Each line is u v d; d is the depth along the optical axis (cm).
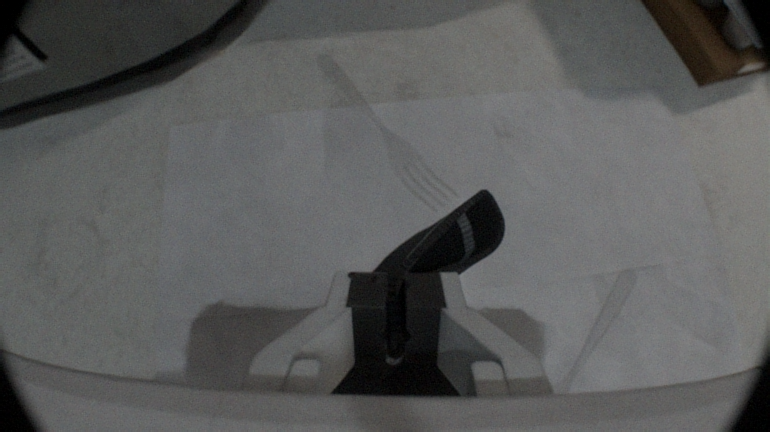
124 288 23.8
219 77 28.9
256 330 23.0
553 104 28.1
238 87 28.6
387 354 10.1
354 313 8.5
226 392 5.2
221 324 23.1
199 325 23.1
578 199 25.7
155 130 27.5
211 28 27.1
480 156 26.7
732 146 27.2
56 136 27.5
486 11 31.1
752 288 23.6
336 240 24.8
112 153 26.9
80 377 5.2
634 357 22.4
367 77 28.9
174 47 26.1
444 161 26.6
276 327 23.1
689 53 28.7
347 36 30.1
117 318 23.2
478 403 5.0
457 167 26.4
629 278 24.0
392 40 30.0
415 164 26.5
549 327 23.1
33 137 27.5
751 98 28.9
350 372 15.0
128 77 26.8
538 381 6.1
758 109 28.5
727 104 28.5
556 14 31.1
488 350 6.9
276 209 25.5
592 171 26.4
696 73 28.7
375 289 9.0
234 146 27.0
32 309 23.2
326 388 8.1
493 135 27.2
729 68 26.7
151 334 22.9
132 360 22.4
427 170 26.4
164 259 24.4
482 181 26.1
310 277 24.1
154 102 28.3
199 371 22.2
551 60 29.5
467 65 29.2
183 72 29.2
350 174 26.3
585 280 24.0
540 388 6.0
